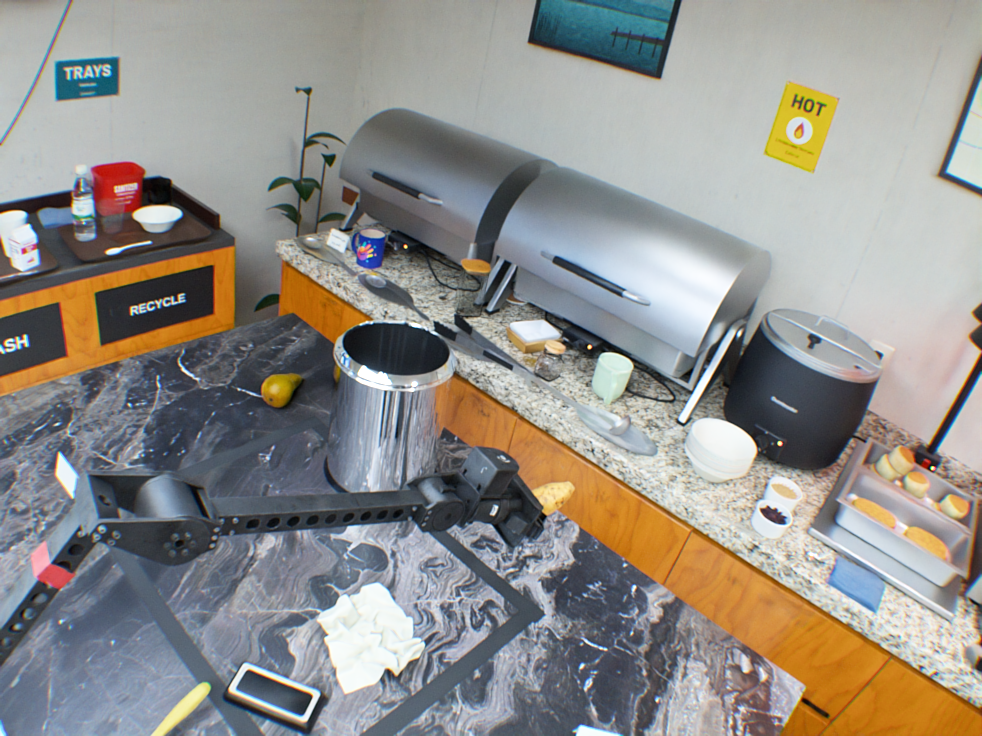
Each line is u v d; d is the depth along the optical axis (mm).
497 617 1120
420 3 2252
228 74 2150
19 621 595
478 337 1701
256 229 2587
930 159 1384
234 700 867
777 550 1235
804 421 1381
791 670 1284
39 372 1589
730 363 1648
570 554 1285
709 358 1912
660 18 1711
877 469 1425
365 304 1823
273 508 757
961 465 1510
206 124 2187
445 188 1802
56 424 1279
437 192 1816
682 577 1411
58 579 604
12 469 1139
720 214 1797
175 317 1876
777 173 1654
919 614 1131
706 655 1120
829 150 1544
